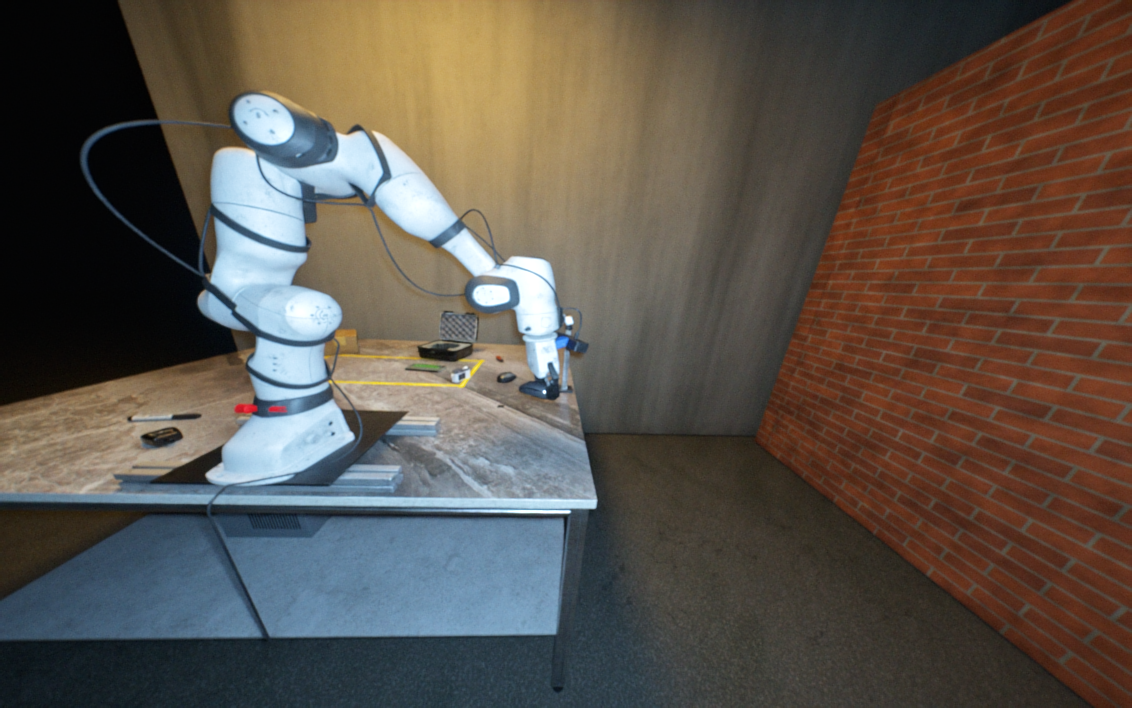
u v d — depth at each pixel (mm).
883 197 1422
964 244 1137
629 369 2022
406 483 572
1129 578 791
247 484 491
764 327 1960
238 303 481
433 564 941
